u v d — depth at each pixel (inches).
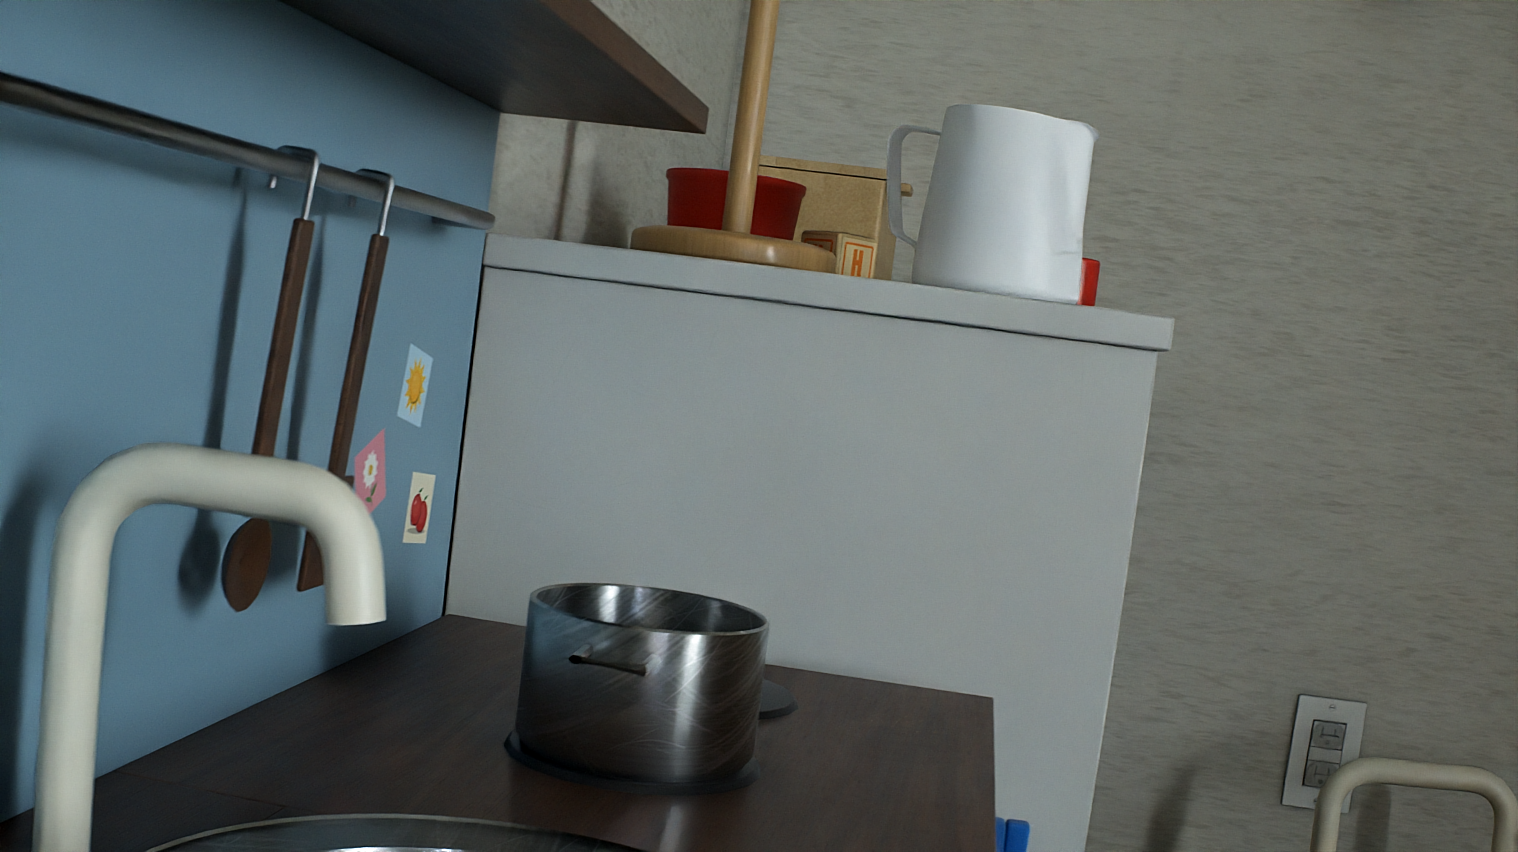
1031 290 34.40
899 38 63.91
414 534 30.79
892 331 33.35
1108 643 33.03
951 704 31.03
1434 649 62.13
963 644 33.41
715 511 33.96
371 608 15.85
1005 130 34.49
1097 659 33.07
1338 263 62.07
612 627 22.58
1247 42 62.19
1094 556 33.00
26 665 17.85
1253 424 62.73
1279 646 62.91
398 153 27.38
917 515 33.43
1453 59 61.19
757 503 33.84
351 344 23.52
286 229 23.40
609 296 34.07
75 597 16.18
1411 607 62.19
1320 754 62.58
